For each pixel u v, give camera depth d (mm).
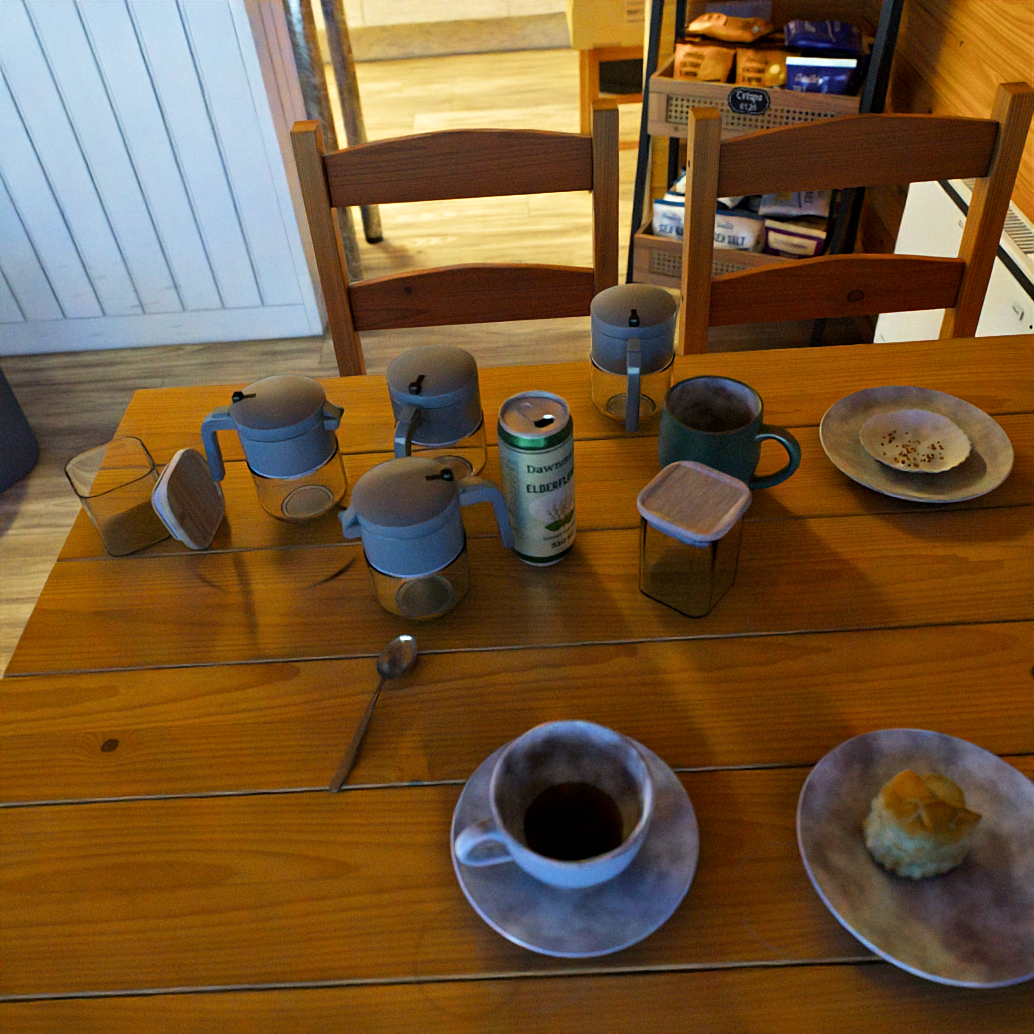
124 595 784
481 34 3961
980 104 1655
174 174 2153
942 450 844
